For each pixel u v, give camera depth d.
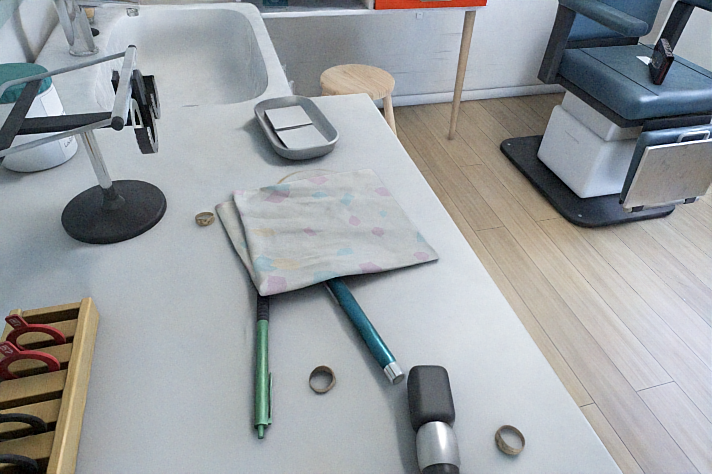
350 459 0.320
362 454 0.323
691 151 1.652
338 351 0.385
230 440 0.326
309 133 0.631
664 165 1.653
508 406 0.355
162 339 0.386
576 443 0.336
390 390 0.361
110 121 0.367
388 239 0.486
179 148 0.607
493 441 0.334
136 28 1.098
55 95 0.541
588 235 1.861
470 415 0.348
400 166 0.600
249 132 0.647
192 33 1.149
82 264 0.445
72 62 0.845
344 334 0.398
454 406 0.353
